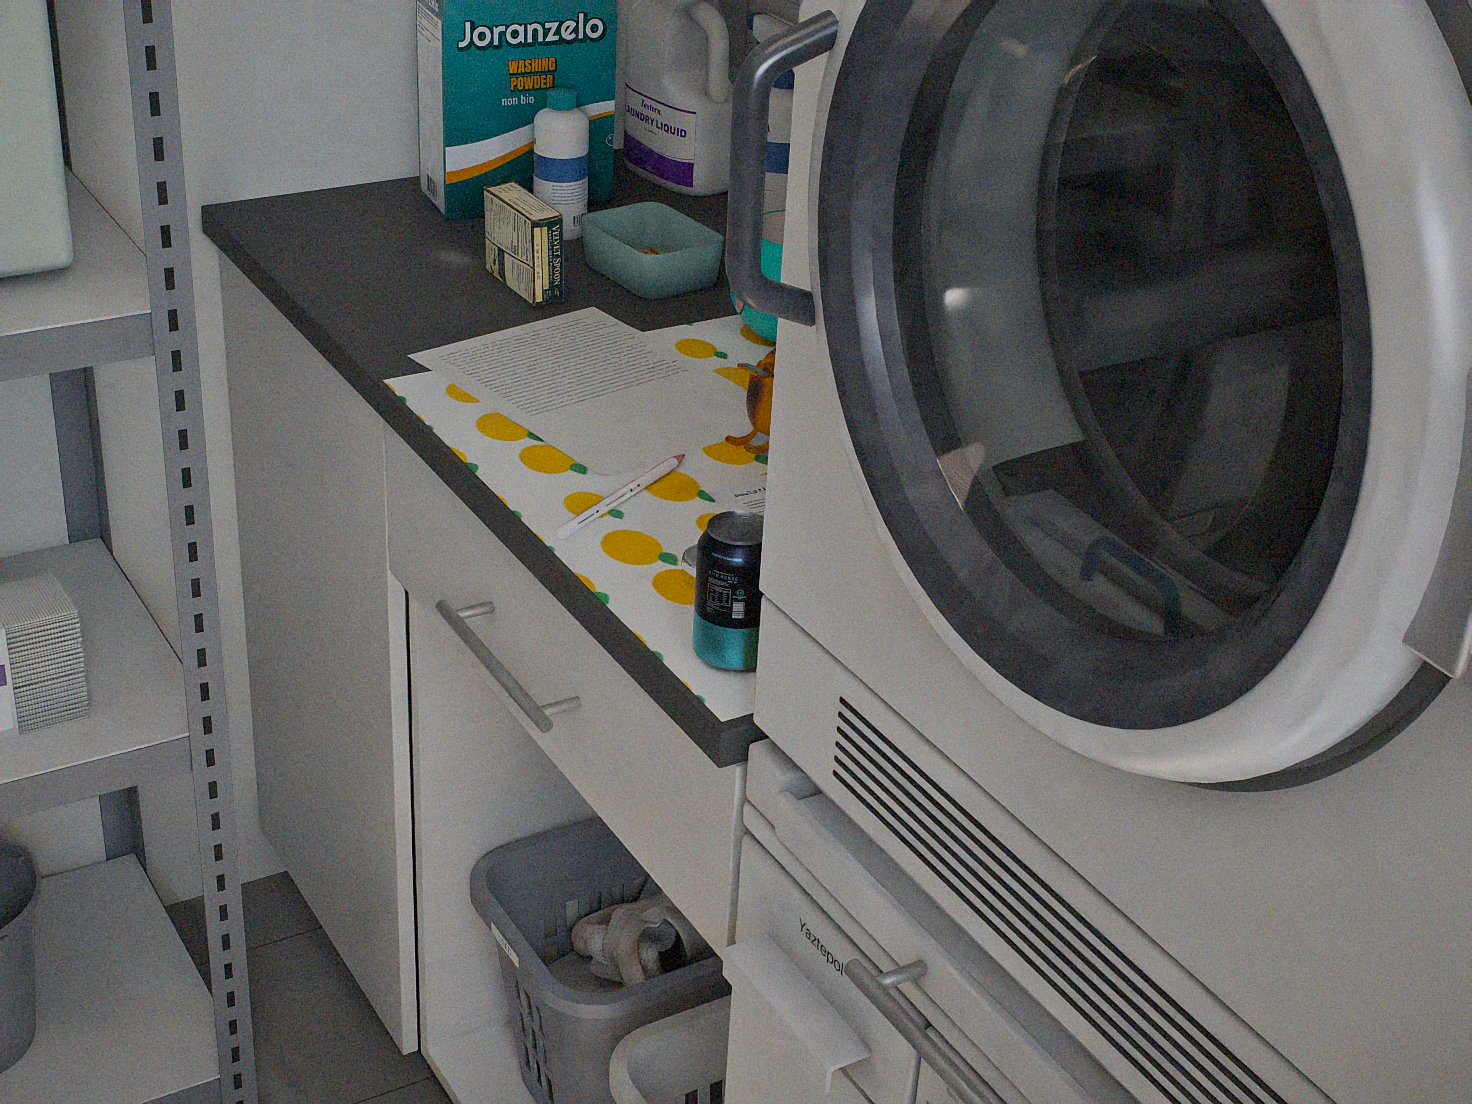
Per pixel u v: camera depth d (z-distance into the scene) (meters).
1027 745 1.128
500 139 2.188
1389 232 0.777
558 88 2.135
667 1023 1.958
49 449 2.255
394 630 2.023
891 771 1.261
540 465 1.733
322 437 2.071
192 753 2.013
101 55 2.093
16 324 1.751
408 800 2.128
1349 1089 0.962
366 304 2.009
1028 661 1.036
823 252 1.113
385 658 2.047
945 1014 1.261
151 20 1.675
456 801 2.135
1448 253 0.770
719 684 1.460
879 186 1.085
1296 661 0.866
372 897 2.259
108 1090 2.194
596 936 2.162
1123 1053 1.113
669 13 2.248
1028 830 1.151
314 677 2.273
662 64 2.266
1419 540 0.806
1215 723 0.919
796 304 1.133
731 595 1.436
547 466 1.732
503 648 1.767
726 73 2.257
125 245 1.914
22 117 1.741
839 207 1.096
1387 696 0.867
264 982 2.497
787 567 1.314
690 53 2.282
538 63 2.166
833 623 1.280
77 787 1.968
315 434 2.088
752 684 1.462
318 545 2.158
